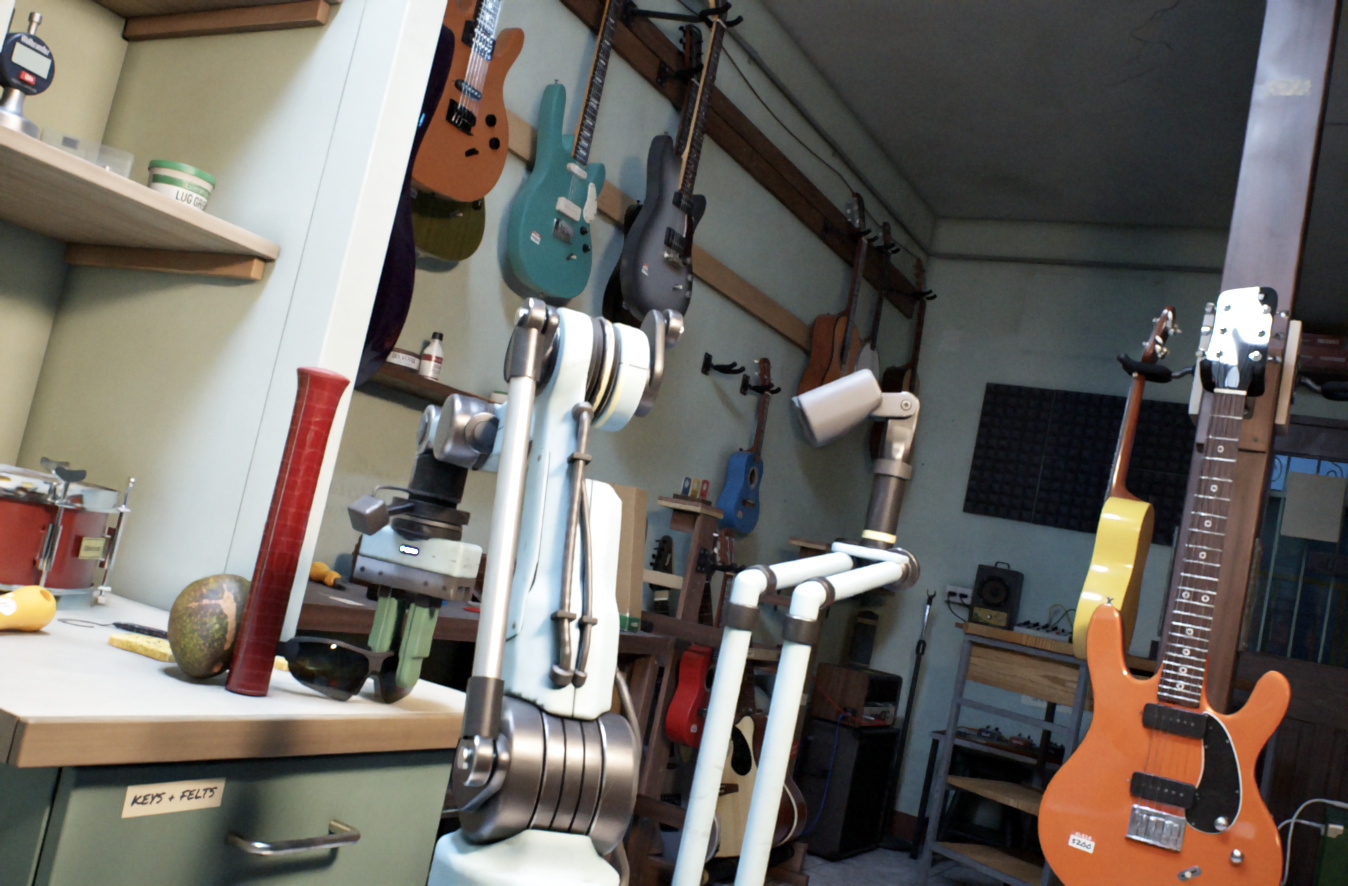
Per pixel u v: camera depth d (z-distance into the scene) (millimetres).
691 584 3374
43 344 1566
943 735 4843
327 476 1346
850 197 4757
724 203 3881
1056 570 5106
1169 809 1700
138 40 1598
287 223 1381
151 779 825
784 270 4331
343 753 993
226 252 1394
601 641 658
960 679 3922
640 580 2907
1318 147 1943
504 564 622
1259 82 1965
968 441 5397
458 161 2303
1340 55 2677
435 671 2949
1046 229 5401
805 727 4588
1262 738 1660
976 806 5086
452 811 2169
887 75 4263
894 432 1039
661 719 3330
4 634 978
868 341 4740
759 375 4119
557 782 612
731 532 3396
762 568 824
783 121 4164
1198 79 3802
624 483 3588
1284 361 1874
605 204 3269
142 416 1445
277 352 1350
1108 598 1811
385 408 2675
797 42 4154
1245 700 4666
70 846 777
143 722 778
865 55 4143
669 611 3937
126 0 1531
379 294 1496
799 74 4221
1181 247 5098
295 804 947
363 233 1342
